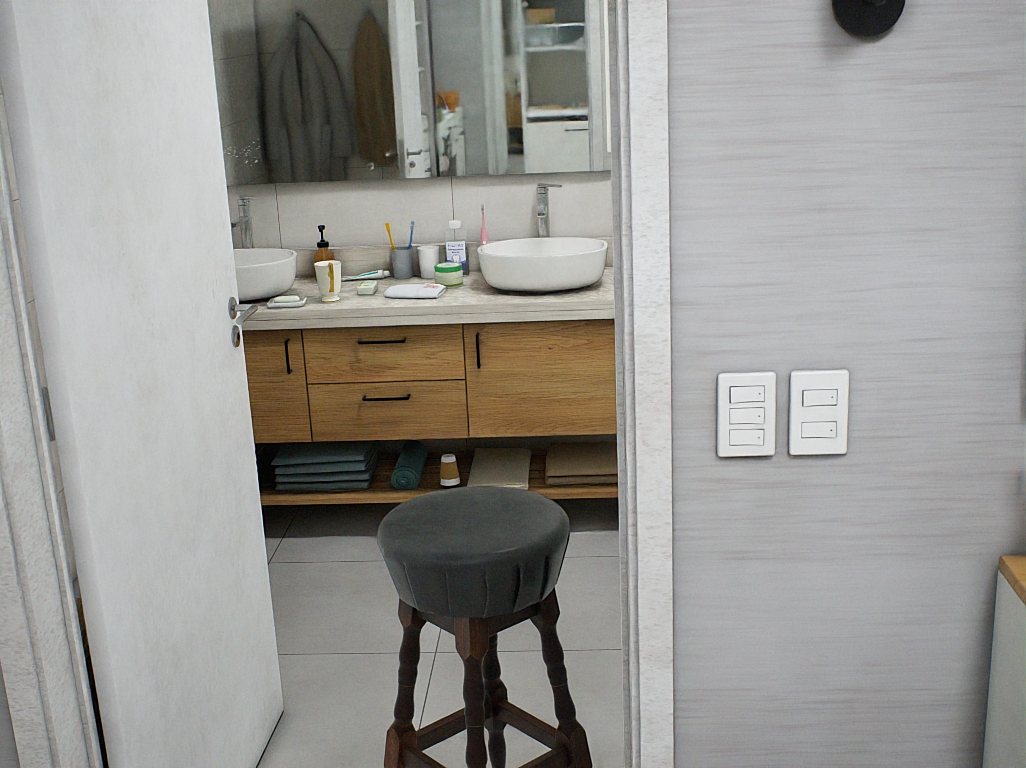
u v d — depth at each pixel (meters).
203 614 2.575
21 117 1.854
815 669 1.875
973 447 1.762
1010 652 1.752
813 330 1.726
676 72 1.637
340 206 4.285
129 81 2.237
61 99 1.963
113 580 2.130
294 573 3.940
